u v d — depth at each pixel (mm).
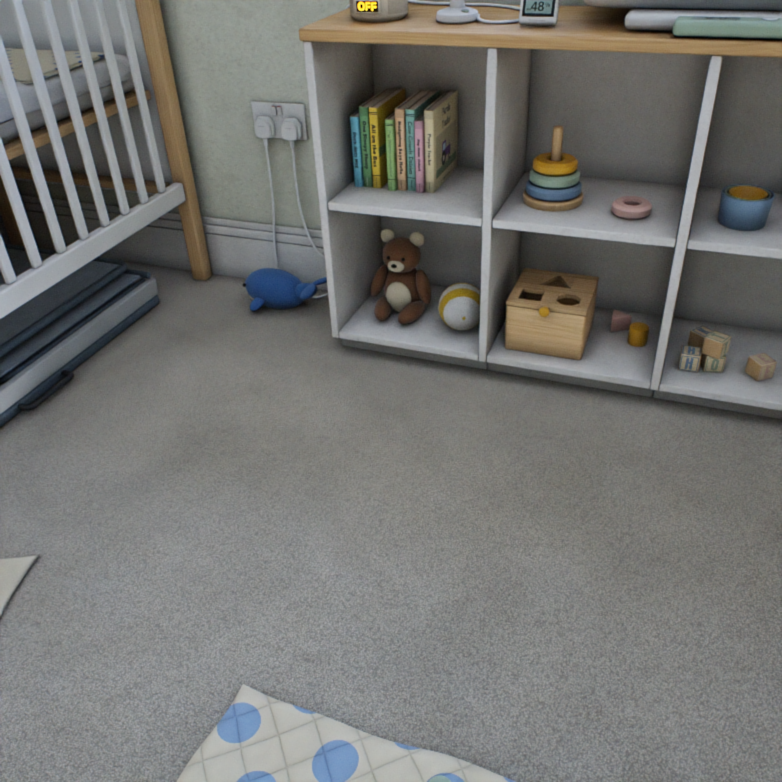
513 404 1655
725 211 1427
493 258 1589
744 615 1182
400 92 1688
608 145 1637
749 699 1067
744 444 1516
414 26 1403
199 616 1221
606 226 1464
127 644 1183
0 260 1539
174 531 1379
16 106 1509
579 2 1532
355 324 1828
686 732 1031
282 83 1853
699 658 1123
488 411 1638
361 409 1662
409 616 1205
